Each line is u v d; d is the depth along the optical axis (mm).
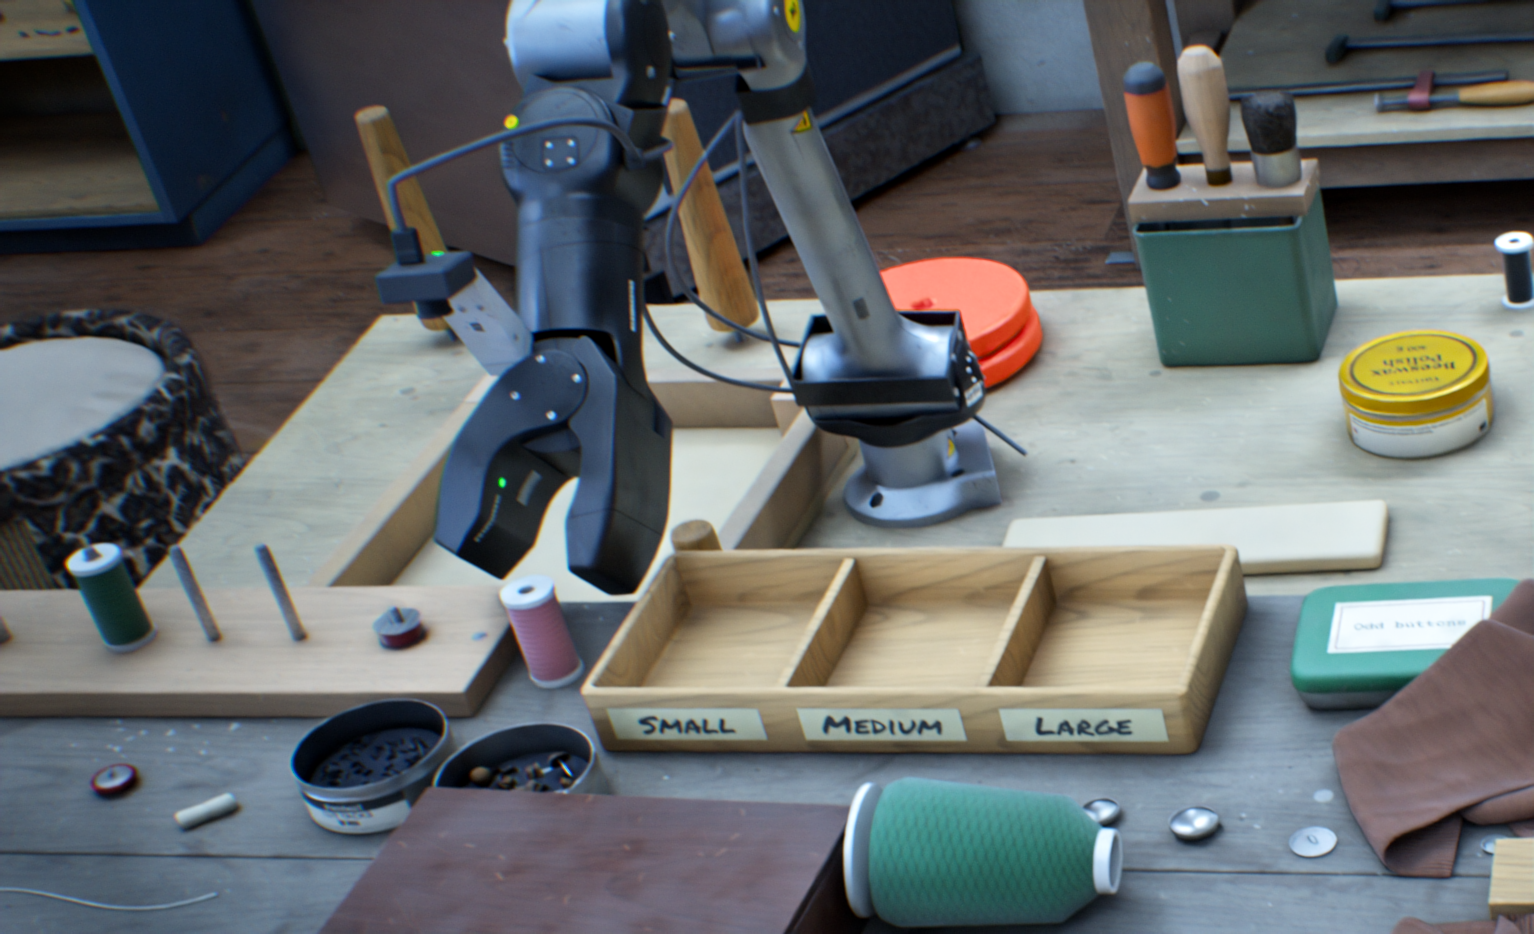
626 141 1485
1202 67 2086
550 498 1547
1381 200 3767
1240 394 2159
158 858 1418
